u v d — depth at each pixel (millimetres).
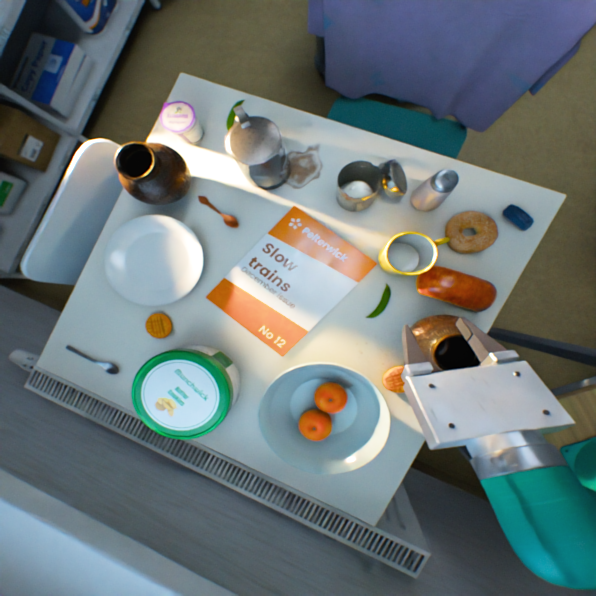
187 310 660
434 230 598
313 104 1371
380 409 564
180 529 591
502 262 583
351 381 591
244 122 507
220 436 649
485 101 749
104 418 760
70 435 716
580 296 1232
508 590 764
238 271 642
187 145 663
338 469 561
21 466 594
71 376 693
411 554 702
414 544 660
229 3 1422
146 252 667
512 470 281
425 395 351
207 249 655
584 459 524
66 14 1393
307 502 735
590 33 1235
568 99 1243
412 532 698
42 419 731
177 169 570
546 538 249
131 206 678
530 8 543
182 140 645
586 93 1235
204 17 1437
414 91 815
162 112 599
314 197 628
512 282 580
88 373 688
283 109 637
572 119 1240
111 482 635
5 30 1010
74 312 693
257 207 642
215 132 655
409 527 711
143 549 493
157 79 1464
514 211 563
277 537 658
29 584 479
